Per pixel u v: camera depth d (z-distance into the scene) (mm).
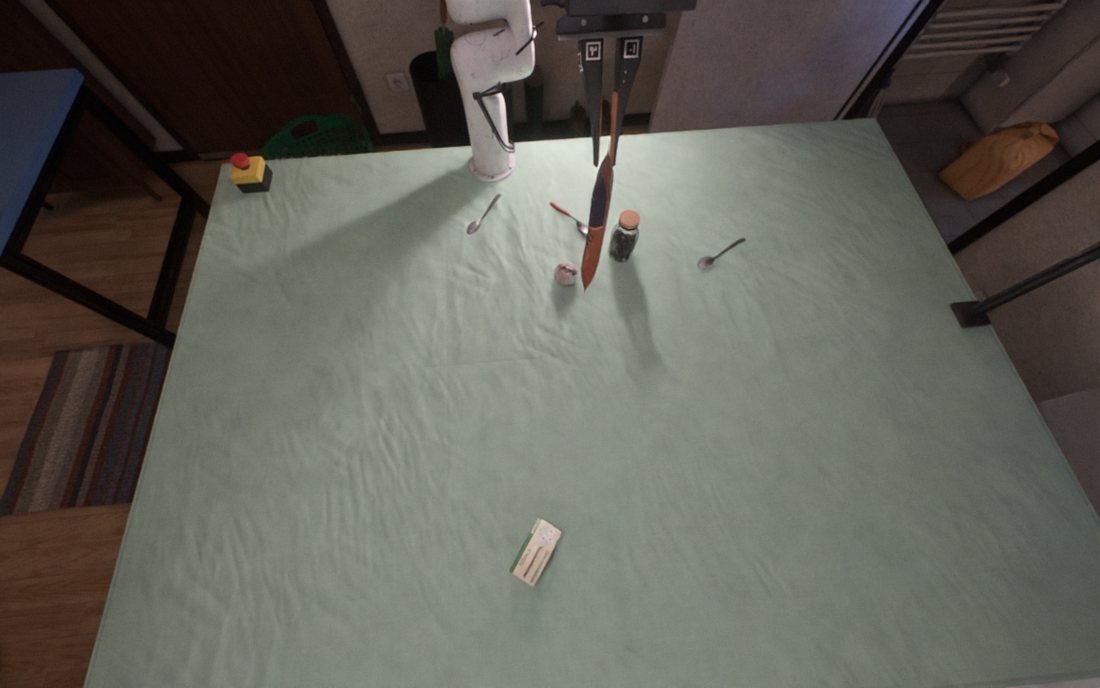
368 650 700
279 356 906
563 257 998
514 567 724
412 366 894
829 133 1145
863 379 875
